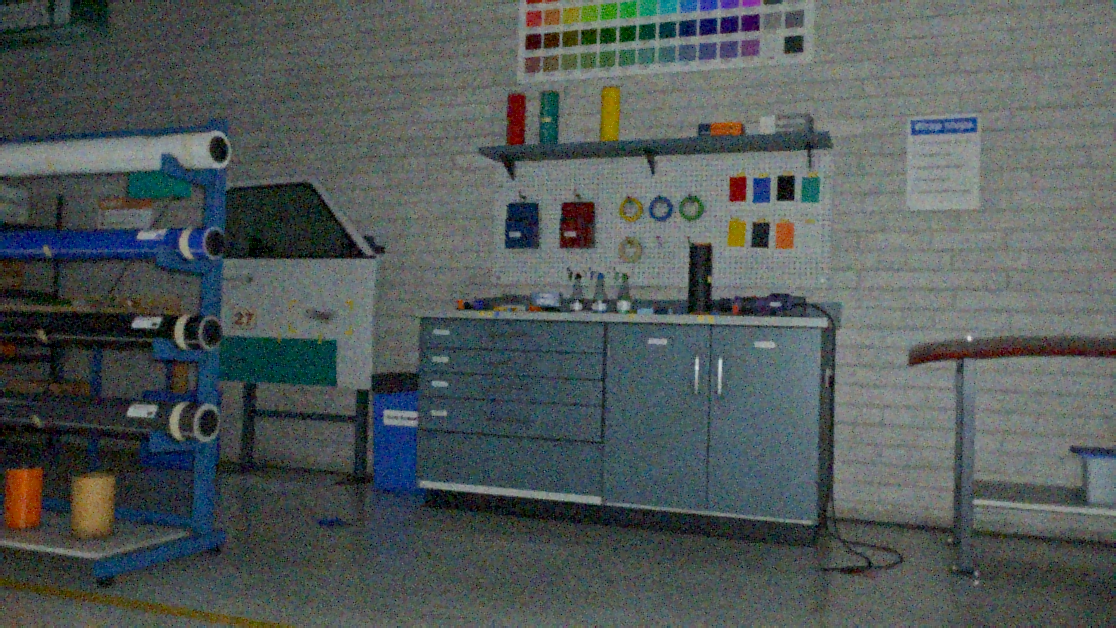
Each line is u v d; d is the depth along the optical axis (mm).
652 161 4658
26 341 3376
